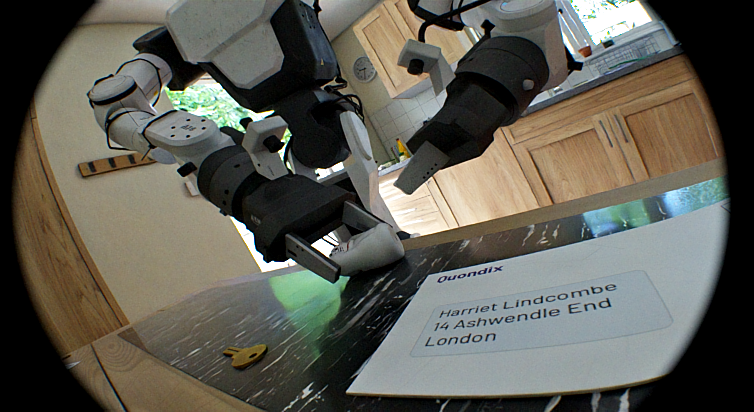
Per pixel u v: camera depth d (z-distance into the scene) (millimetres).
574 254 150
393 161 2462
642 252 122
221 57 550
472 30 2195
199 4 501
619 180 1507
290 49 540
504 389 86
